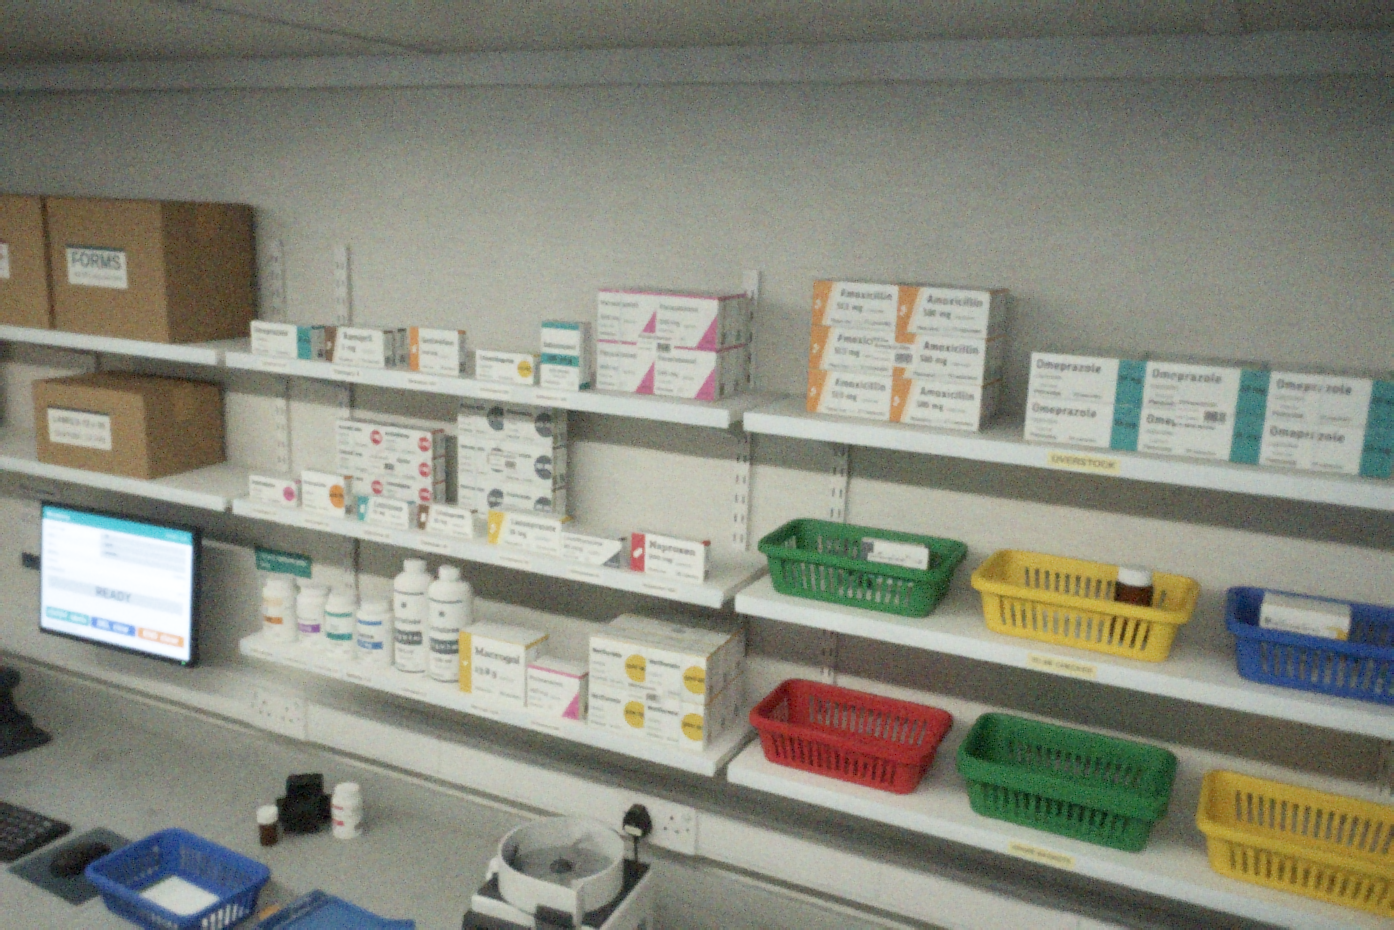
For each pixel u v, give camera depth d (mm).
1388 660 1369
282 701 2396
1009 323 1684
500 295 2057
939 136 1681
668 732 1813
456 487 2173
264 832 2260
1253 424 1410
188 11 1561
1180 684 1450
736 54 1740
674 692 1796
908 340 1584
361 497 2003
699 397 1739
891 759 1655
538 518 1861
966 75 1603
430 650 2004
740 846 1984
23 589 2795
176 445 2286
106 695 2695
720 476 1930
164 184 2364
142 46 2029
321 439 2298
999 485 1731
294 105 2184
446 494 2186
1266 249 1525
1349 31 1402
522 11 1494
